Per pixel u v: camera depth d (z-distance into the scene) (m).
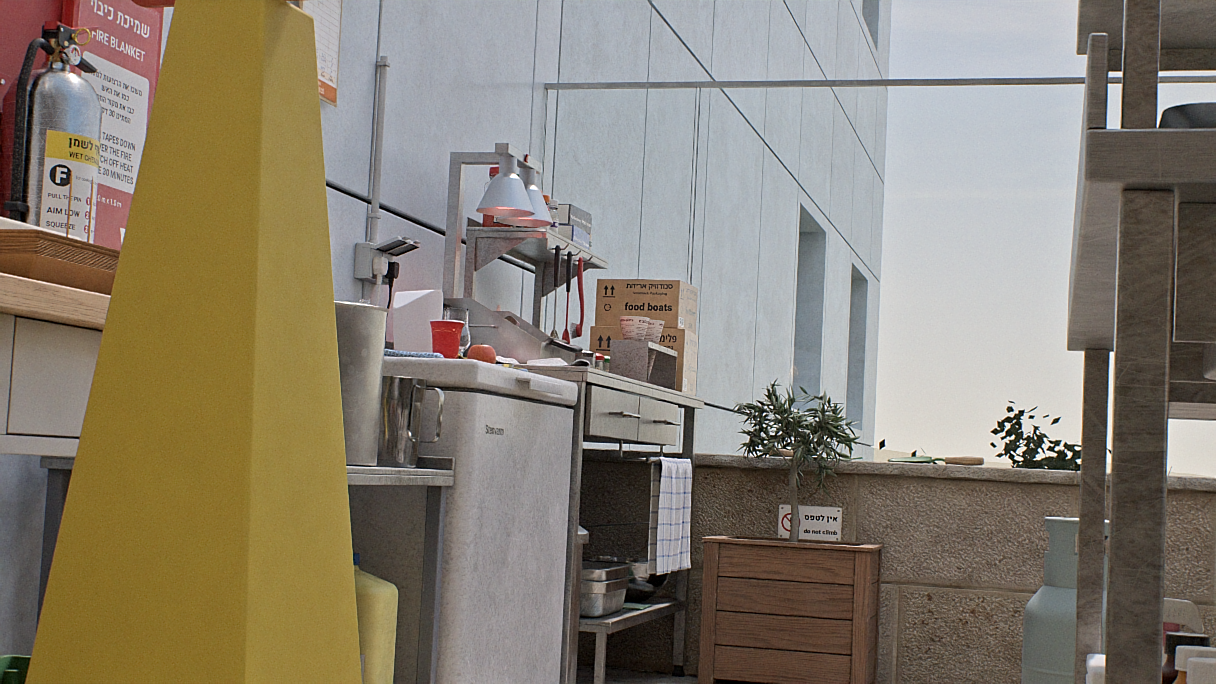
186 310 1.431
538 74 5.725
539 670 3.779
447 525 3.284
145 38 3.195
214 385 1.409
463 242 5.113
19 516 2.925
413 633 3.284
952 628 5.166
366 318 2.921
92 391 1.447
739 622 4.964
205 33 1.477
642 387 4.568
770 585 4.949
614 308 5.215
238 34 1.466
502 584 3.504
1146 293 1.217
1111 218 1.361
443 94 4.855
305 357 1.487
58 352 1.824
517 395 3.579
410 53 4.601
